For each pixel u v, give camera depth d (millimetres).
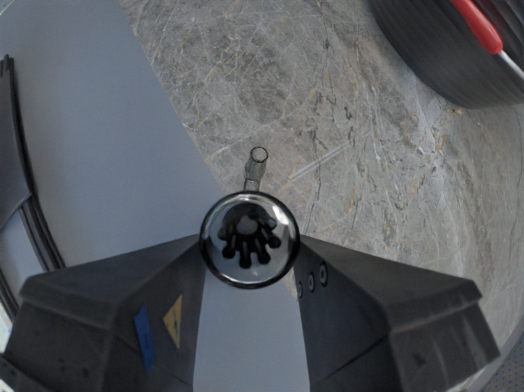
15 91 176
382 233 211
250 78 208
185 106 200
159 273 51
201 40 205
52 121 183
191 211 195
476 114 241
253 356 190
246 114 205
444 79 193
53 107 184
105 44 195
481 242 228
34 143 179
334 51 220
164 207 193
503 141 248
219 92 204
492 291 229
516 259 240
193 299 81
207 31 207
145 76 198
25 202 156
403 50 210
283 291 198
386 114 220
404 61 225
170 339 51
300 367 194
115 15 198
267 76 209
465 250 224
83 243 181
